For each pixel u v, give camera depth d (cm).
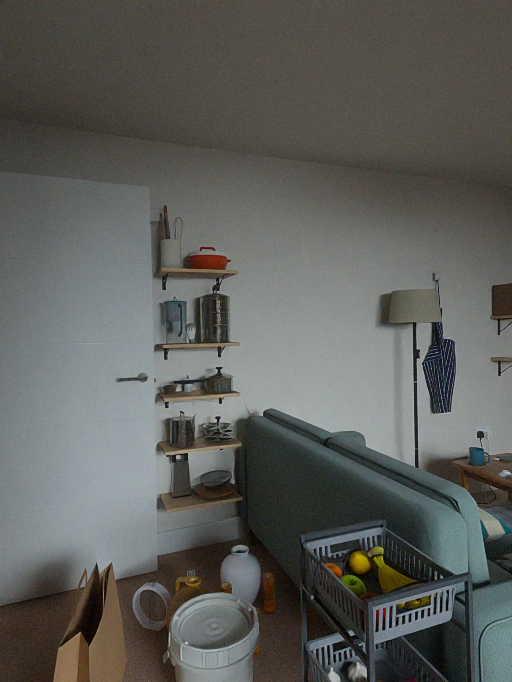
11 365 204.7
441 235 318.6
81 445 215.7
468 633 96.2
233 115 218.6
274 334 272.3
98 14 149.6
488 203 334.2
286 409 275.7
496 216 337.2
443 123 233.0
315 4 146.7
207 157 256.1
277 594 208.1
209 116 219.2
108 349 219.7
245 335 265.4
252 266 266.7
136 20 152.5
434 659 112.0
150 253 226.7
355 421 293.9
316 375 283.1
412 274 309.7
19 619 195.7
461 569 111.5
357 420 294.5
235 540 261.5
